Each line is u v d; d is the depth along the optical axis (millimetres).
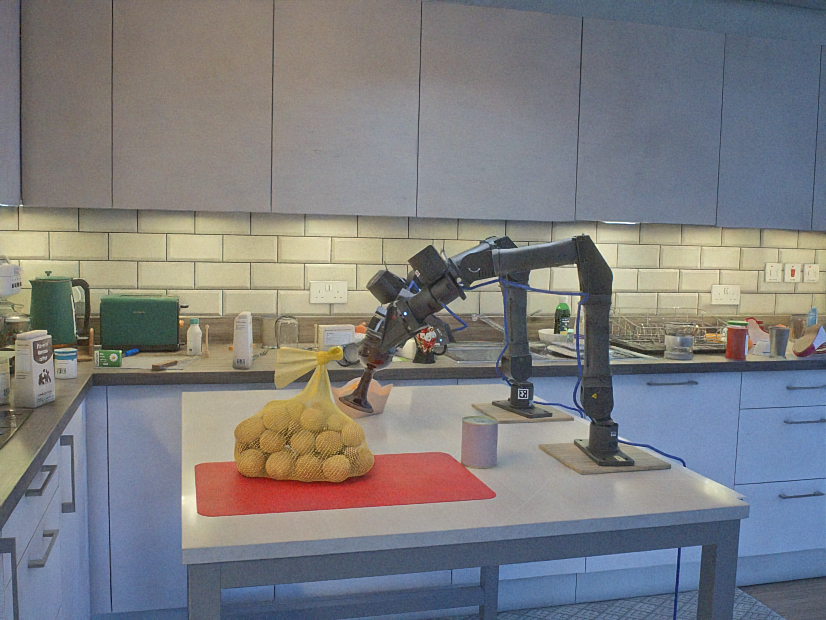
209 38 2643
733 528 1470
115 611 2533
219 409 2141
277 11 2689
